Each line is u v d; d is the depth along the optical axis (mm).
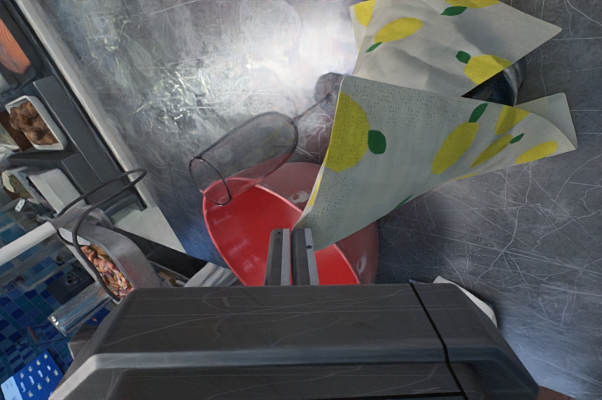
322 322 82
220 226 553
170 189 940
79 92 901
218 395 68
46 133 977
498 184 371
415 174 185
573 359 443
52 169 992
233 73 525
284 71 462
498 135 224
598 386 443
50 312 4123
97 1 637
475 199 398
